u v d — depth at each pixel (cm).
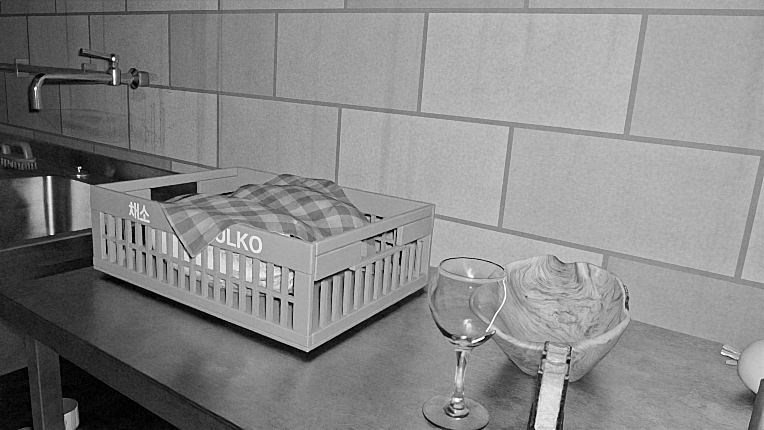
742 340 89.8
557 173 102.4
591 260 101.4
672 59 89.3
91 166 182.9
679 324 94.8
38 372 94.7
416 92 115.8
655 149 92.7
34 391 96.6
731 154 86.8
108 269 98.3
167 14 154.8
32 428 155.1
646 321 97.7
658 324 96.7
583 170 99.7
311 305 75.3
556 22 98.3
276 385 69.5
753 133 84.8
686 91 88.9
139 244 93.1
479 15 105.8
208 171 118.1
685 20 87.4
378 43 119.0
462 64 109.3
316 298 93.3
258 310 81.1
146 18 160.1
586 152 99.0
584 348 65.6
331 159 130.7
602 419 66.9
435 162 115.9
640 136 93.7
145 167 166.5
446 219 116.5
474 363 78.5
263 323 79.9
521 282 88.3
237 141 147.1
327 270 76.8
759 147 84.6
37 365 94.4
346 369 74.5
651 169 93.5
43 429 97.3
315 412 64.5
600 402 70.6
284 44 133.2
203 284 85.7
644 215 95.3
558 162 102.0
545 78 100.9
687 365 82.0
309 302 74.9
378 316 91.7
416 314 93.6
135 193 104.3
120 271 96.4
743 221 87.3
